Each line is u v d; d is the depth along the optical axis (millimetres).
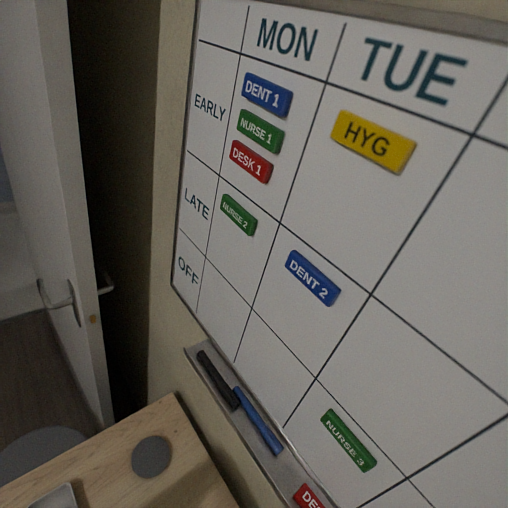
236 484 754
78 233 589
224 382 541
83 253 623
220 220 491
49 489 652
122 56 665
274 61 330
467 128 213
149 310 961
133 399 1542
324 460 433
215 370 556
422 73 225
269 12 319
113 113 792
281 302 422
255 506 697
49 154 518
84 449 730
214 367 561
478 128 208
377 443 348
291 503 429
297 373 433
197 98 459
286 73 322
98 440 753
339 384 373
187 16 450
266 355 483
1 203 2420
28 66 469
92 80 864
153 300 904
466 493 277
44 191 657
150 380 1183
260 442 488
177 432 813
